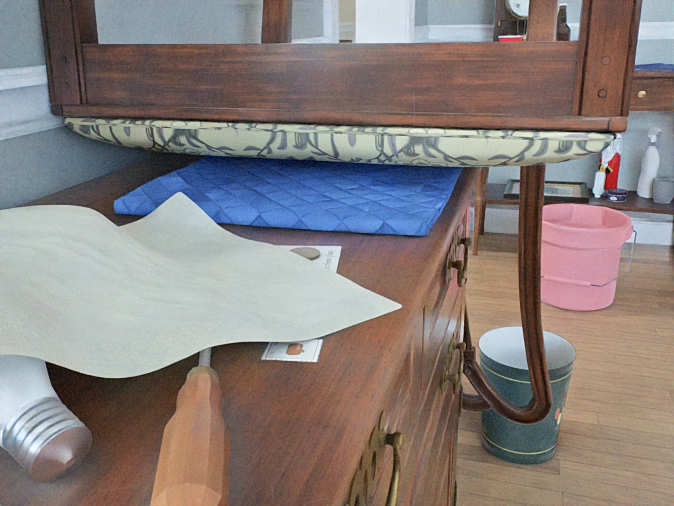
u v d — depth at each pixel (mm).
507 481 1476
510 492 1443
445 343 802
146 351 333
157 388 329
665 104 2460
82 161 780
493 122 561
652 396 1797
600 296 2292
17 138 680
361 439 296
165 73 636
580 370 1929
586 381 1871
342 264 489
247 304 399
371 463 420
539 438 1499
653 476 1490
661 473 1499
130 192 639
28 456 253
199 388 286
